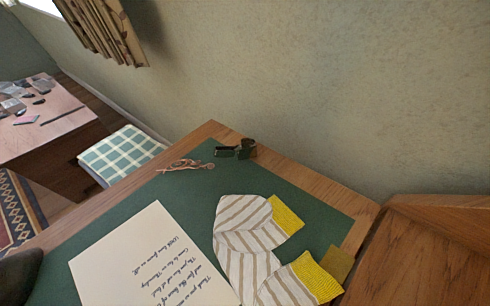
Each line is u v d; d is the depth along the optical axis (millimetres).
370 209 307
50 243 317
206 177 376
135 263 284
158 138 1424
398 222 291
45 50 2306
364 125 342
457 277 245
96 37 566
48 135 948
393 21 233
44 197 1261
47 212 1188
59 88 1259
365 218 299
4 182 1360
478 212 226
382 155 358
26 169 929
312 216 308
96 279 275
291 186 346
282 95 419
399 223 290
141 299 255
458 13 201
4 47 2096
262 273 260
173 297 253
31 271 281
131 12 587
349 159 415
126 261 287
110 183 736
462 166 288
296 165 376
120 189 375
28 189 1306
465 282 242
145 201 352
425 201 267
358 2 242
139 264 283
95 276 278
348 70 300
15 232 1112
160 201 350
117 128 1669
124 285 267
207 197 347
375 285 245
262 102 475
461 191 312
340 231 289
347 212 307
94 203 360
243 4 340
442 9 205
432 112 267
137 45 506
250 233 295
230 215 313
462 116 251
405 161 337
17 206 1223
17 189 1311
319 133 422
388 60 260
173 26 502
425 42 228
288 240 287
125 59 555
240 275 261
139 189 371
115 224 328
